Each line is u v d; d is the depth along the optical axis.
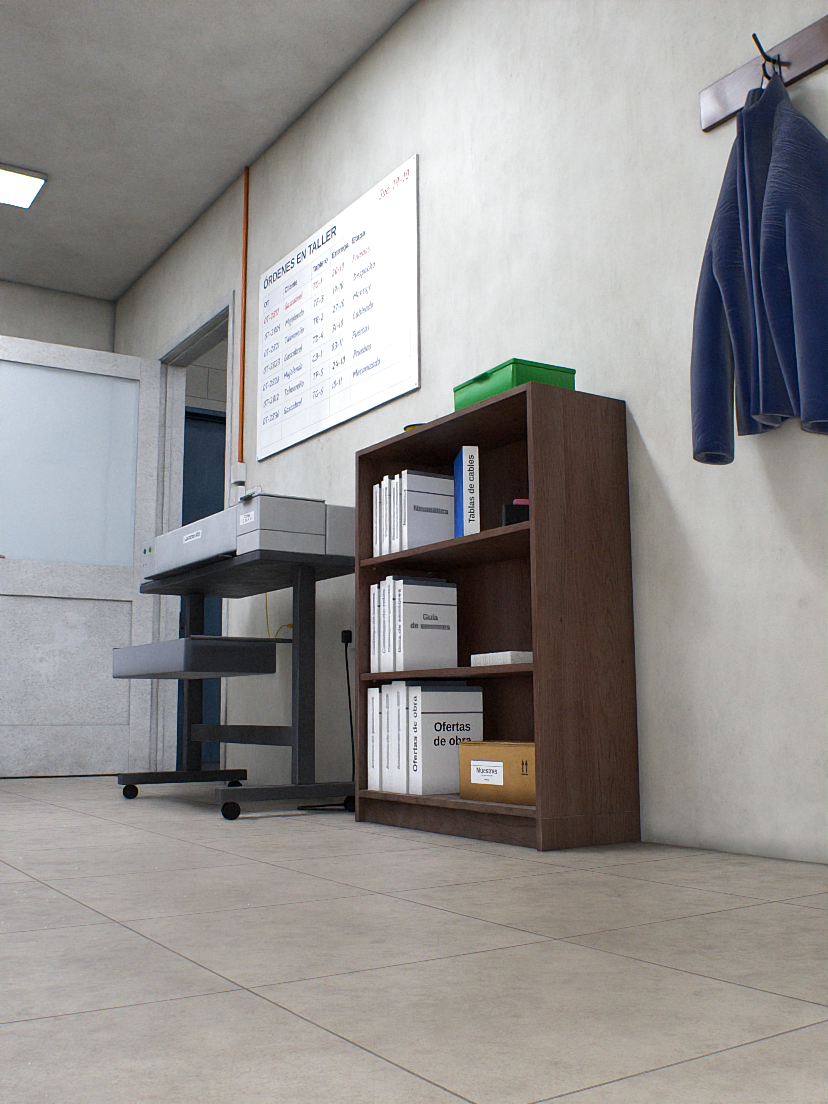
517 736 2.835
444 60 3.421
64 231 5.330
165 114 4.285
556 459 2.460
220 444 6.662
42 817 3.071
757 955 1.295
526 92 3.038
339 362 3.838
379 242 3.661
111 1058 0.923
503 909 1.628
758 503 2.248
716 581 2.328
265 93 4.148
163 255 5.608
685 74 2.512
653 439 2.520
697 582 2.374
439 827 2.651
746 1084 0.845
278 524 3.143
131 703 5.193
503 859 2.179
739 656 2.260
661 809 2.411
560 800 2.339
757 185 2.132
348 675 3.539
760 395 2.078
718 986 1.153
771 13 2.303
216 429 6.660
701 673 2.344
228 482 4.611
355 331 3.756
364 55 3.887
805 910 1.576
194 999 1.120
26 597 5.012
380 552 3.044
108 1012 1.068
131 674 3.505
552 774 2.336
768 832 2.161
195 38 3.790
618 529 2.541
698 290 2.321
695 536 2.389
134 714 5.194
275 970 1.249
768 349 2.078
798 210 2.027
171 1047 0.956
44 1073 0.881
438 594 2.979
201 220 5.171
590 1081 0.861
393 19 3.699
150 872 2.020
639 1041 0.965
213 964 1.279
